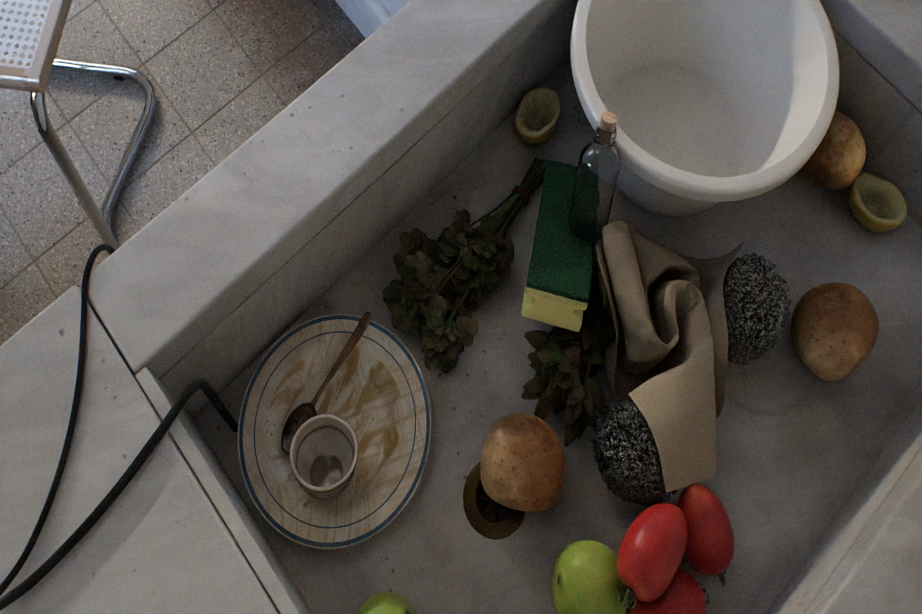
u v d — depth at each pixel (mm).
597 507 723
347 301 784
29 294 1631
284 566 698
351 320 757
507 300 789
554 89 875
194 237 659
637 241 763
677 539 631
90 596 562
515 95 839
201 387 629
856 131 780
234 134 1772
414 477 708
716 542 662
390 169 727
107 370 618
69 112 1778
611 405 707
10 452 595
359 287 789
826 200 836
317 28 1875
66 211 1696
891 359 779
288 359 743
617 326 731
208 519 582
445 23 740
